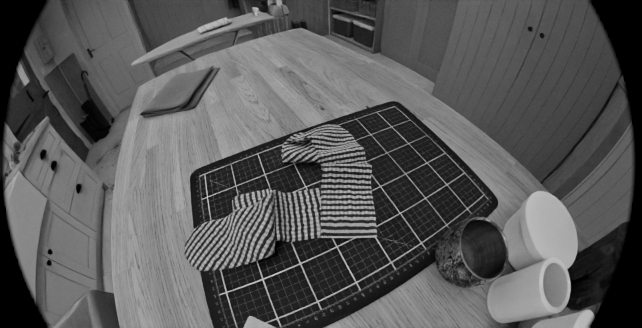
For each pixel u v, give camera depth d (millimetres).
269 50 668
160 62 2028
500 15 943
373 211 271
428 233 250
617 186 378
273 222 246
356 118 401
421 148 345
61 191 798
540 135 1057
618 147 348
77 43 1305
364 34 2675
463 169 312
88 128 1725
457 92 1611
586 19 392
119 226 266
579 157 665
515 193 275
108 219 1219
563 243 147
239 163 341
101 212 1237
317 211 277
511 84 1132
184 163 351
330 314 198
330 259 239
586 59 525
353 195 287
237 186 312
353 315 198
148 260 235
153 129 428
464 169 311
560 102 826
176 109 458
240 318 195
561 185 739
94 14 1292
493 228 183
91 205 1095
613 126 357
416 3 1816
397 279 217
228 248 245
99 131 1940
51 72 1099
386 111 413
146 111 451
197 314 195
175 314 192
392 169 320
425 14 1801
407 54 2320
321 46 664
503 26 970
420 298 202
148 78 2326
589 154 546
